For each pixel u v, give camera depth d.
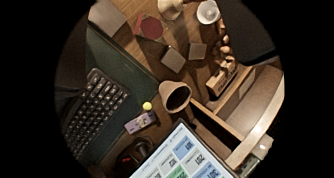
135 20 0.253
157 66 0.353
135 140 0.471
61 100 0.235
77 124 0.270
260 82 0.542
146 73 0.343
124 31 0.252
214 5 0.300
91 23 0.203
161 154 0.366
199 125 0.639
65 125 0.250
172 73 0.403
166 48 0.340
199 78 0.509
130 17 0.243
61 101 0.236
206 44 0.411
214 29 0.411
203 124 0.628
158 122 0.498
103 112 0.299
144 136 0.456
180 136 0.360
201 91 0.573
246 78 0.442
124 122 0.388
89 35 0.214
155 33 0.257
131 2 0.226
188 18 0.328
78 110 0.257
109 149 0.410
